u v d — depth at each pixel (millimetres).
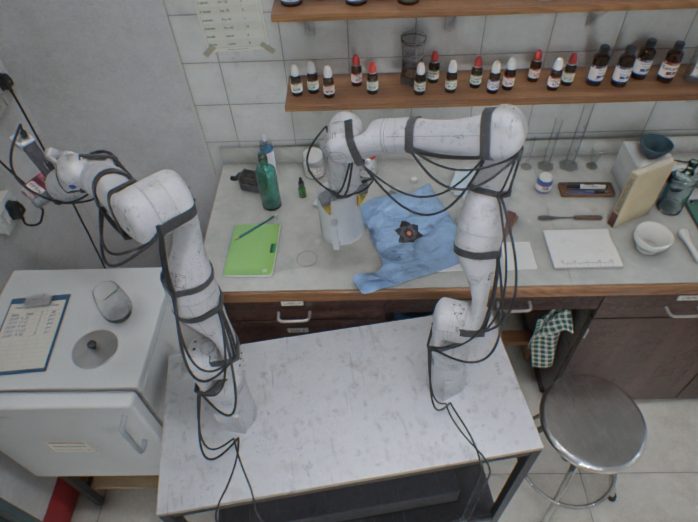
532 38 1583
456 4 1363
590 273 1550
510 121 925
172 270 922
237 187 1848
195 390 1156
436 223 1693
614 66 1643
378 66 1653
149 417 1362
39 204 1178
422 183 1828
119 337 1392
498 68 1510
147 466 1569
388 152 1054
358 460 1266
